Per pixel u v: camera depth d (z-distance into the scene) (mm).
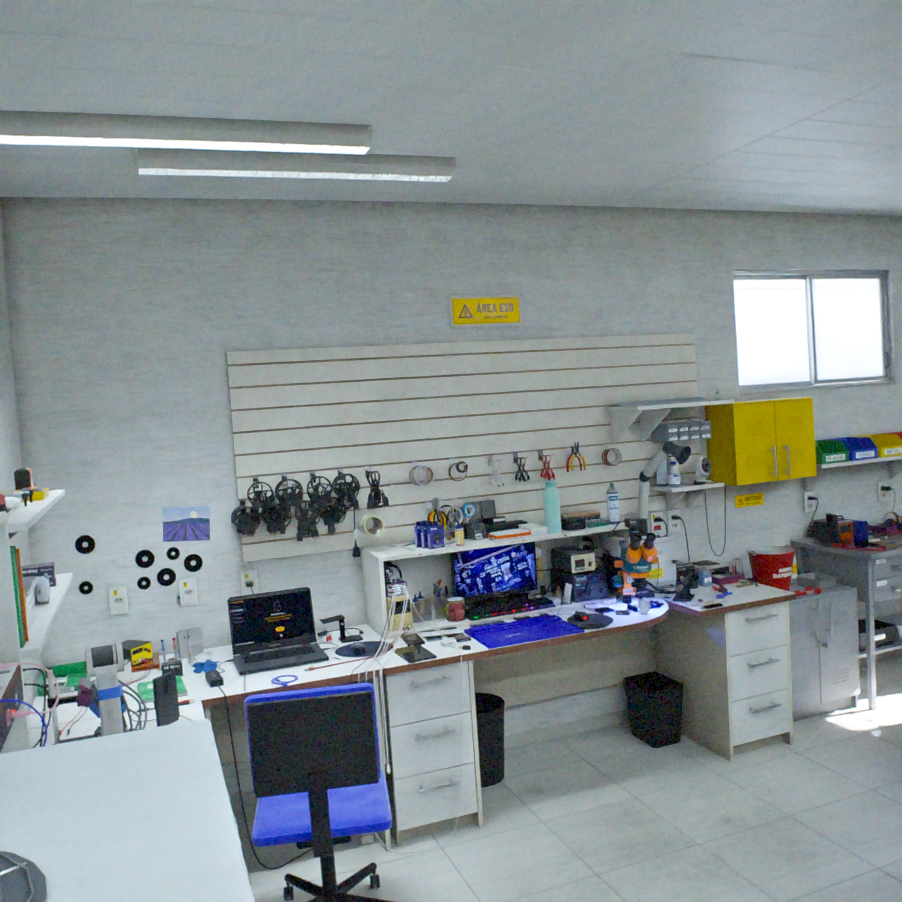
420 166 3262
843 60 2520
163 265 3615
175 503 3660
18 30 1973
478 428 4130
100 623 3564
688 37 2296
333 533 3905
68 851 700
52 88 2337
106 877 656
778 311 4878
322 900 2821
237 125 2707
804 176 3961
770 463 4487
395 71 2411
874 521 5084
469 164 3428
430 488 4052
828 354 4981
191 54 2194
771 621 3979
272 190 3615
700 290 4588
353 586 3951
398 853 3315
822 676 4324
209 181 3404
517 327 4209
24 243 3420
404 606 3734
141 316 3589
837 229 4920
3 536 1676
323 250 3857
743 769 3832
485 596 4025
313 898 2831
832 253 4911
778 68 2562
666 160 3551
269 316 3780
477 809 3470
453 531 4055
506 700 4160
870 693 4393
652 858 3153
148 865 671
